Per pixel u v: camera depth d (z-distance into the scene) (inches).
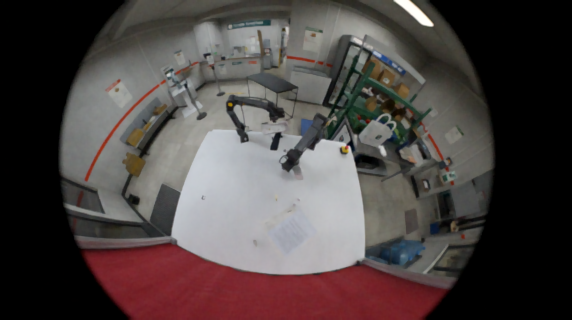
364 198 55.42
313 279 14.63
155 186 49.81
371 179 62.54
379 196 55.60
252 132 38.95
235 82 130.44
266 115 89.16
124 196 36.77
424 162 41.29
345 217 24.76
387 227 43.33
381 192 57.09
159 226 37.05
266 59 147.76
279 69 170.74
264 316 5.11
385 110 44.16
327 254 19.67
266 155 34.05
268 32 113.10
